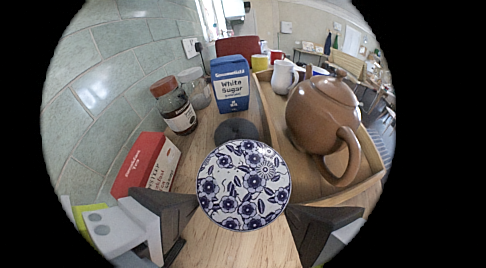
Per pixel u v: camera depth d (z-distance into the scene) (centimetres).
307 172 11.9
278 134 18.7
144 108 20.4
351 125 5.5
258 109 26.4
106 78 10.6
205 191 6.0
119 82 13.4
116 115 13.6
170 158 16.6
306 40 185.2
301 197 9.6
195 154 20.3
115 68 11.8
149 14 14.2
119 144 14.0
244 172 6.3
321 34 146.2
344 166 9.1
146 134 16.0
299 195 9.9
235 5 84.8
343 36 102.6
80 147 6.4
